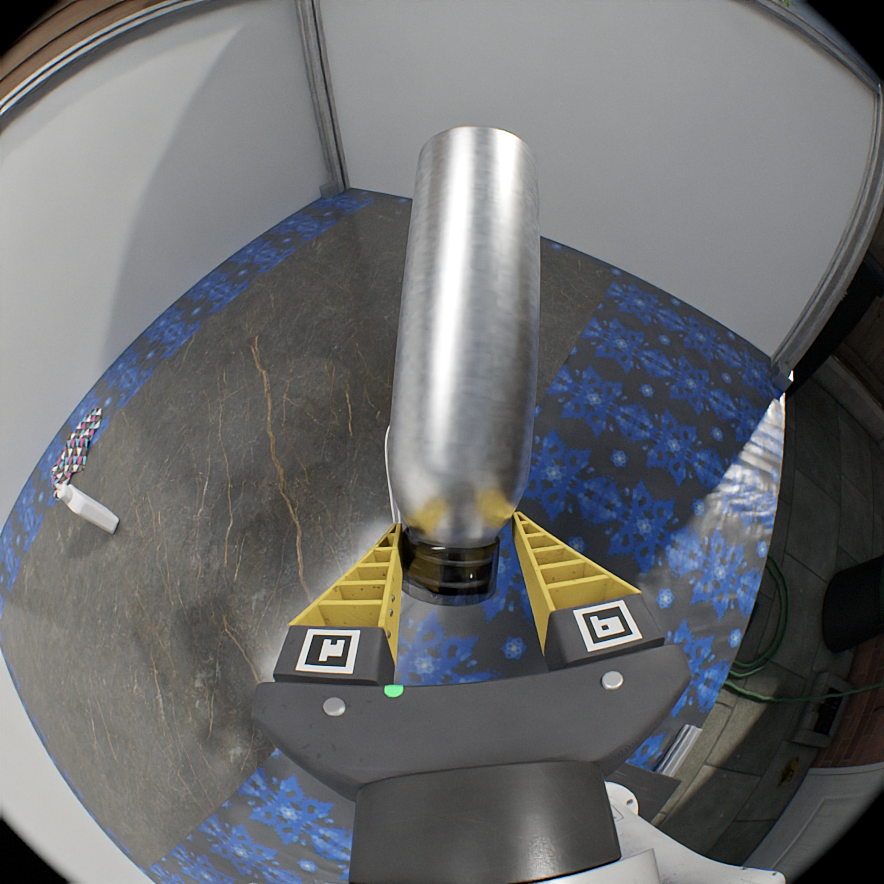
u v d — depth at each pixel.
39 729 0.213
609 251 0.646
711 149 0.349
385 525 0.432
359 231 0.756
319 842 0.229
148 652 0.345
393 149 0.728
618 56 0.309
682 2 0.134
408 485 0.158
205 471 0.478
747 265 0.456
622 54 0.302
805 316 0.401
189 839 0.191
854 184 0.163
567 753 0.059
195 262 0.694
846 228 0.235
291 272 0.695
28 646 0.305
